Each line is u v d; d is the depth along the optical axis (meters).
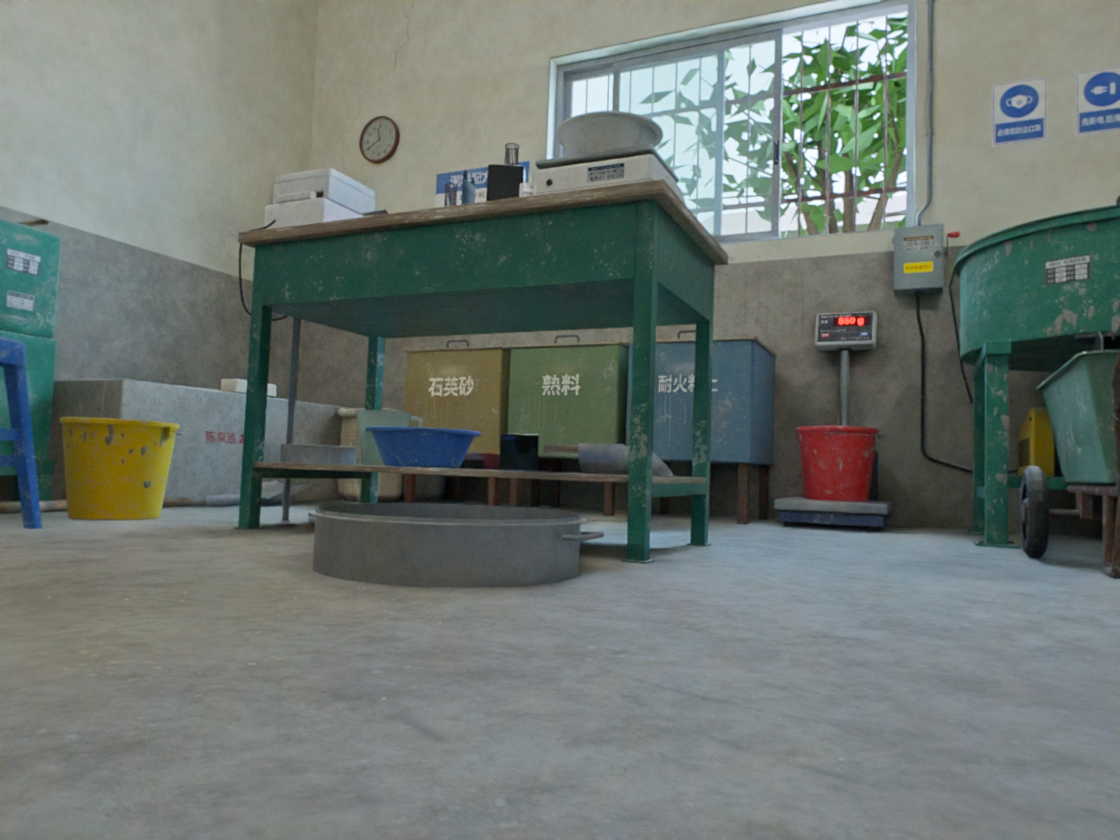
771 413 3.450
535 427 3.450
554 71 4.312
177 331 4.064
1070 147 3.221
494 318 2.195
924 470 3.360
